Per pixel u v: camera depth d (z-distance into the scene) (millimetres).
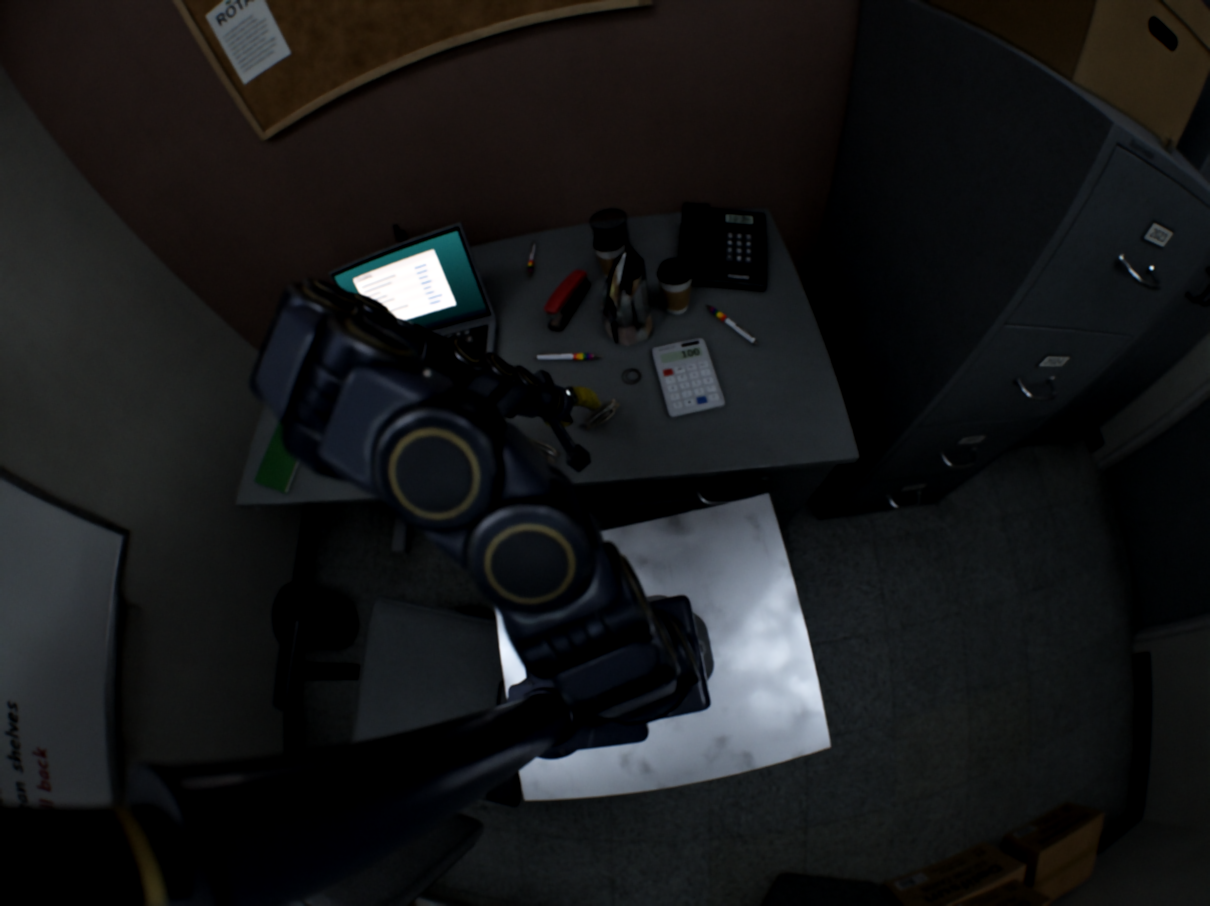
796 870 849
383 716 818
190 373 983
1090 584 962
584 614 197
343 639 1314
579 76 639
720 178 870
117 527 670
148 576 764
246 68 428
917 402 676
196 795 51
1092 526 1044
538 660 200
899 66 422
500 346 855
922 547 1205
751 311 796
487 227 987
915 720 983
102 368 632
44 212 306
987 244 400
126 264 660
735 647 538
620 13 514
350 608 1396
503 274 954
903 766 927
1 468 295
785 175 844
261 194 742
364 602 1434
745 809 978
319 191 790
